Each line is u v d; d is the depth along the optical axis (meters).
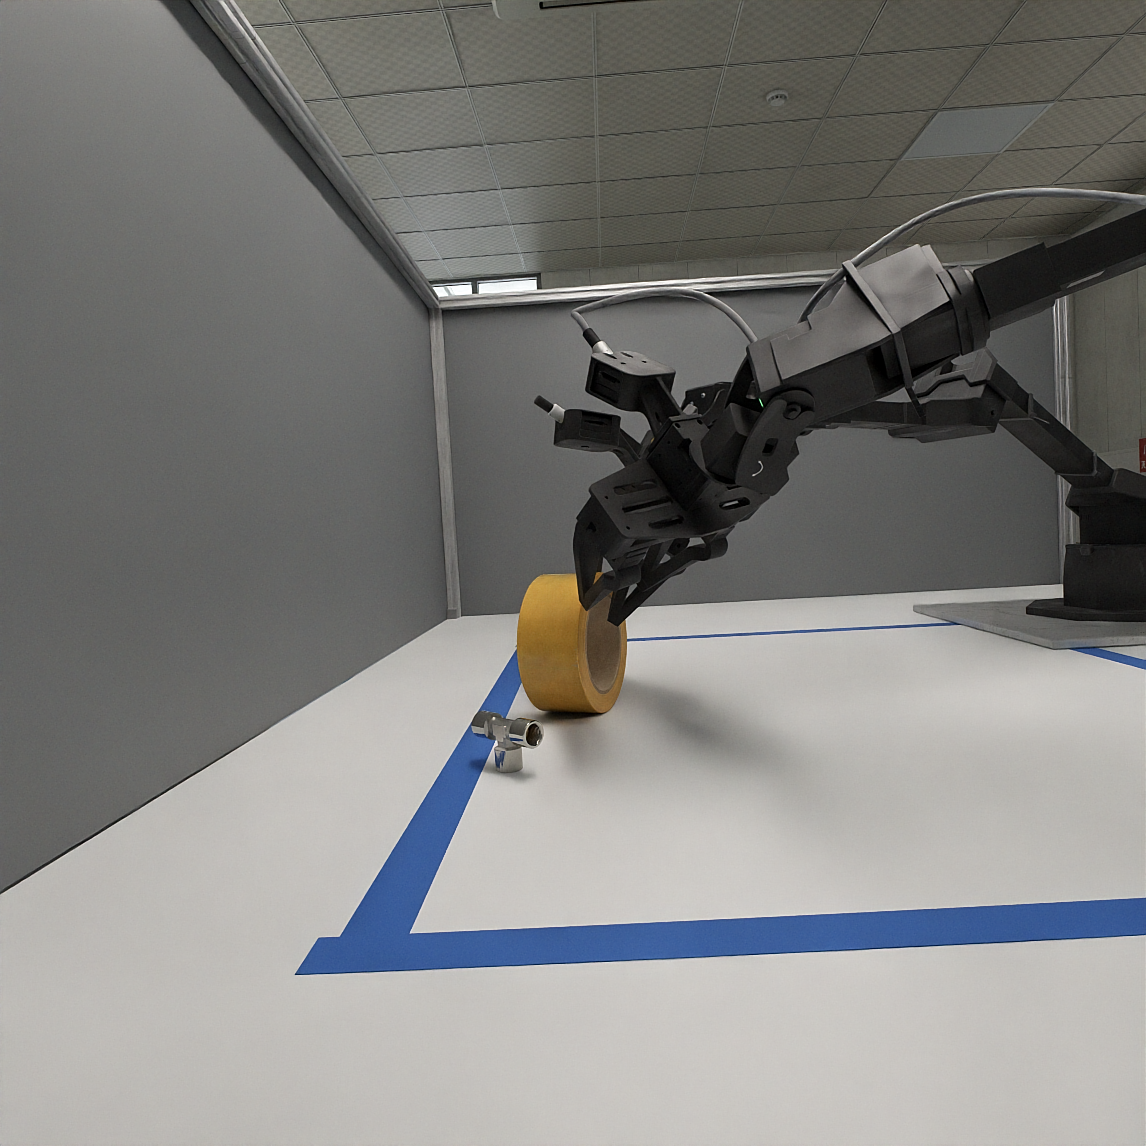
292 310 0.788
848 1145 0.195
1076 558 0.996
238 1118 0.216
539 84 3.928
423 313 1.422
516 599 1.512
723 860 0.364
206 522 0.591
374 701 0.767
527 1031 0.247
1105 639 0.824
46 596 0.416
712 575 1.497
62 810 0.418
